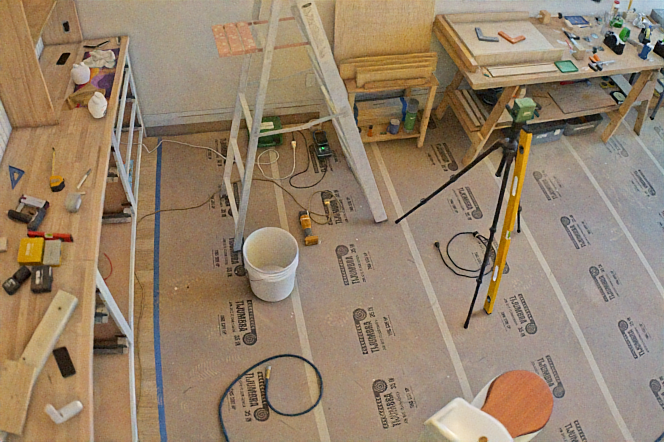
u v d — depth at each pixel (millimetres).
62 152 2424
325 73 2477
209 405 2252
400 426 2178
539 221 3268
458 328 2648
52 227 2047
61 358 1546
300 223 3226
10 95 2410
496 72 3163
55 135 2520
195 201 3375
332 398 2320
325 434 2149
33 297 1748
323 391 2353
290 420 2211
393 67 3431
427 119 3687
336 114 2636
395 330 2653
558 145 3887
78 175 2309
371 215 3330
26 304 1715
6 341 1559
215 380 2375
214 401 2273
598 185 3519
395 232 3218
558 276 2893
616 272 2867
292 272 2659
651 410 2059
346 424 2196
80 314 1723
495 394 1878
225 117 3894
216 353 2508
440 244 3139
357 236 3191
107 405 2048
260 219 3280
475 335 2603
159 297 2767
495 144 2464
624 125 4092
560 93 3914
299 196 3449
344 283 2909
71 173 2316
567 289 2806
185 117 3820
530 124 3820
